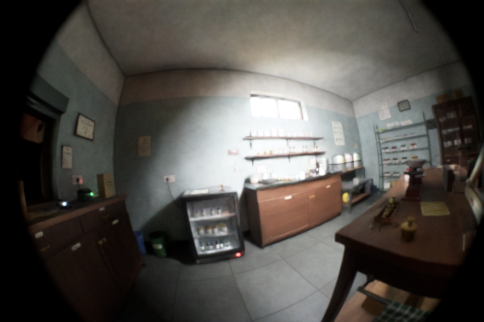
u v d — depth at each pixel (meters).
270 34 1.299
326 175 1.939
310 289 0.740
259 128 2.151
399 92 1.767
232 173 1.959
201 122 1.849
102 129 1.047
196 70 1.845
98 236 0.461
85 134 0.716
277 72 2.232
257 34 1.297
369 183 3.041
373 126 2.567
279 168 2.224
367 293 0.150
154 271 0.934
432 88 0.809
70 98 0.376
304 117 2.604
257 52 1.670
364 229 0.324
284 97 2.484
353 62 1.641
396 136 1.998
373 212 0.412
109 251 0.516
